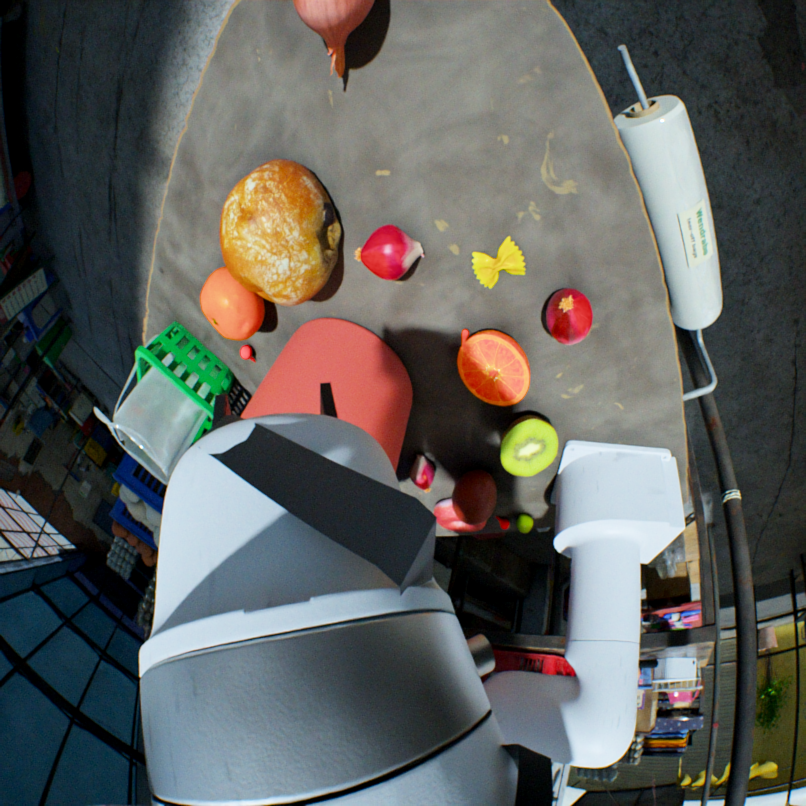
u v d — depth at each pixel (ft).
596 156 0.467
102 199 3.642
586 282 0.662
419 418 1.225
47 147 2.705
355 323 0.969
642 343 0.712
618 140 0.429
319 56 0.451
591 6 1.309
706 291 0.711
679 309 0.820
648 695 3.621
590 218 0.558
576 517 0.984
